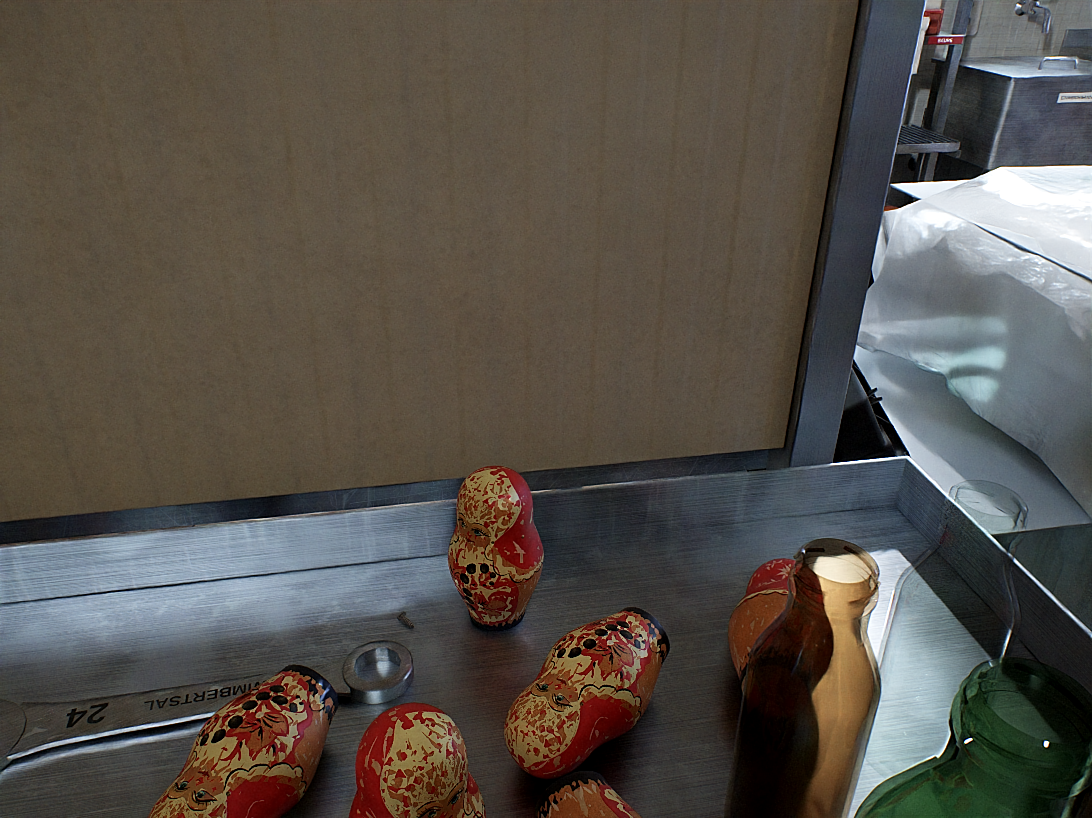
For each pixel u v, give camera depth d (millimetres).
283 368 607
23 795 453
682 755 478
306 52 514
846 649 550
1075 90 2967
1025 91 2934
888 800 455
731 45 558
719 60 561
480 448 668
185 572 594
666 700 512
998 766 475
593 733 448
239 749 411
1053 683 528
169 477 630
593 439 683
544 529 634
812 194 618
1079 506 1070
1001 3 3316
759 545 642
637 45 547
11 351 566
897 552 636
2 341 562
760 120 585
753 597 511
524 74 543
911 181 3604
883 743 487
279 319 589
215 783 400
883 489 677
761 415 703
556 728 436
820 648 487
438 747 353
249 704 430
